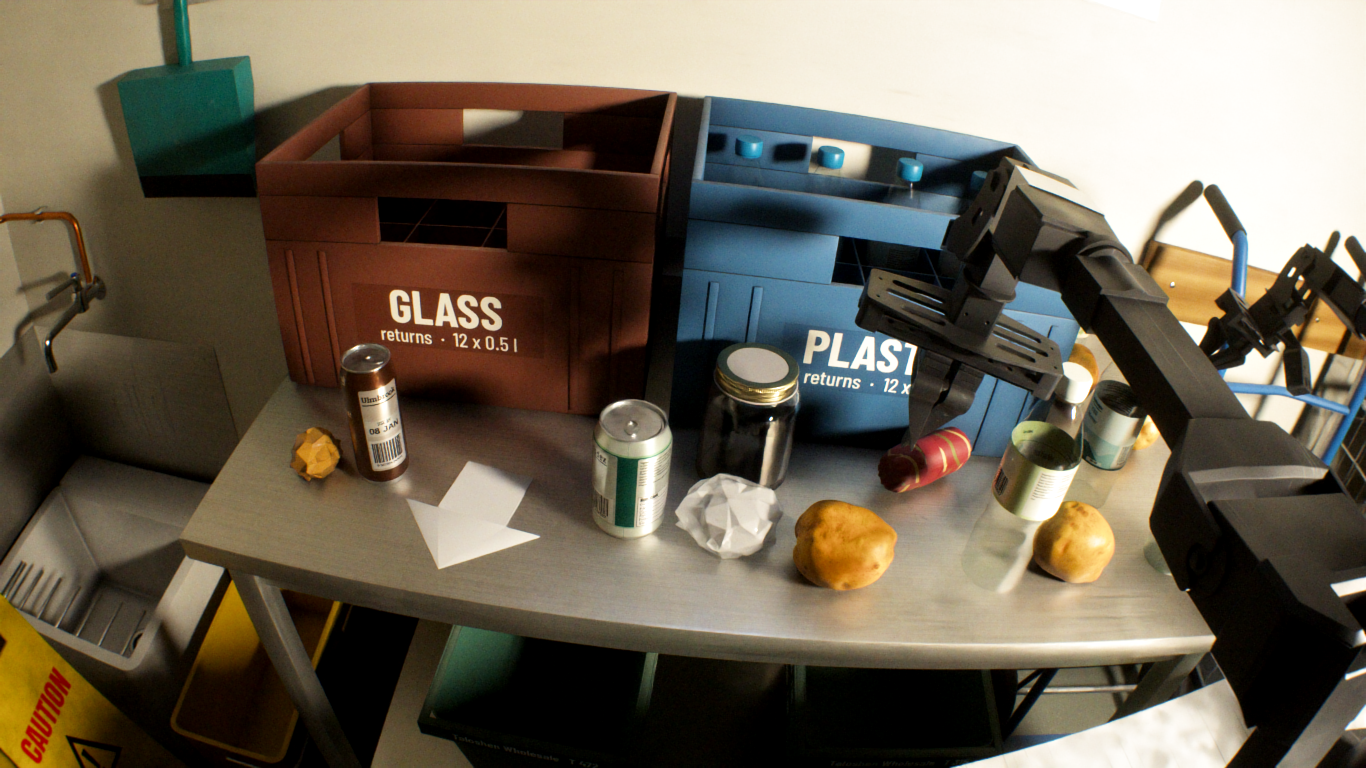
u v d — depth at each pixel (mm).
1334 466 1254
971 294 505
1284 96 869
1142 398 310
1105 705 1528
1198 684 1372
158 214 1132
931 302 537
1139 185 996
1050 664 700
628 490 674
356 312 793
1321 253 639
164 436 1421
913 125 932
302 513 699
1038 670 1355
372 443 704
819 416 828
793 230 716
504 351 811
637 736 1010
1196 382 292
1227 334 746
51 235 1162
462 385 839
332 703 1343
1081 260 366
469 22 953
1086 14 869
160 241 1162
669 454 680
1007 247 405
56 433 1399
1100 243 370
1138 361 314
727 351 742
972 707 1069
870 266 943
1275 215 982
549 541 708
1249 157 938
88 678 1125
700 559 705
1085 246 372
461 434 816
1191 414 273
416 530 701
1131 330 321
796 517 756
